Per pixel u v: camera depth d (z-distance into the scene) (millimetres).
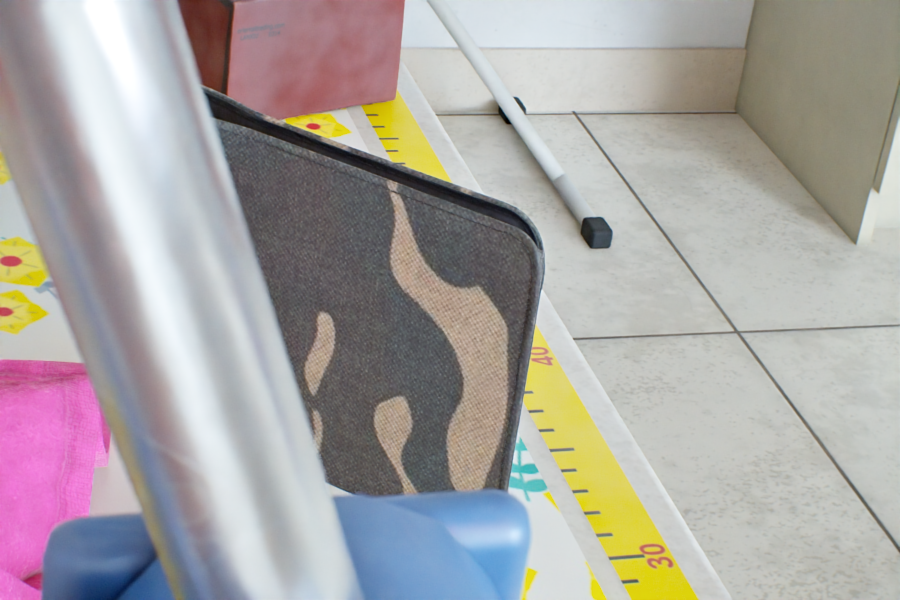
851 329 2305
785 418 2120
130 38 112
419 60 2635
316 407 533
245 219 519
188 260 121
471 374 502
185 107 117
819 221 2537
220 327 124
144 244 118
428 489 524
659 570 527
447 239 489
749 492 1992
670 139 2697
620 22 2699
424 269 496
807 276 2404
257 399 128
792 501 1987
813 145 2588
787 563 1897
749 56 2757
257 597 135
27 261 624
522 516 165
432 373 508
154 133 116
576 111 2739
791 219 2532
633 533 540
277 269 520
